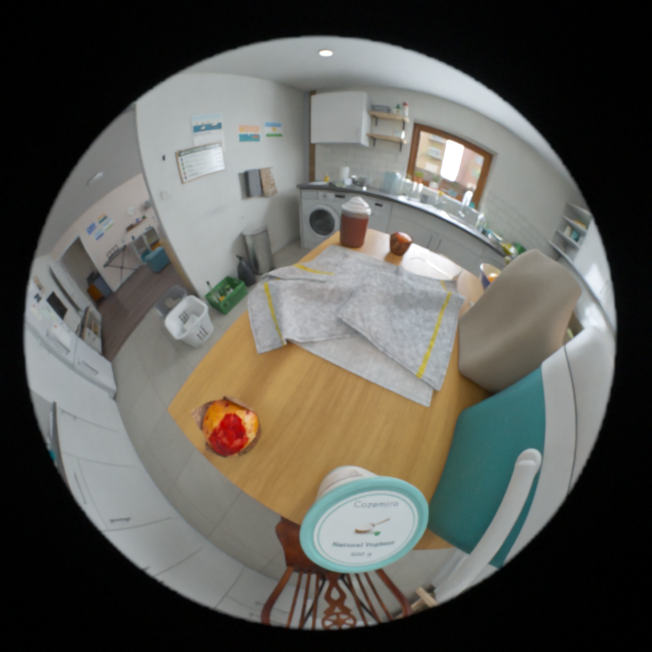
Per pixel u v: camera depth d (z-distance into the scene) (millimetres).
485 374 181
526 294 112
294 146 1205
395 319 291
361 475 105
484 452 95
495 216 855
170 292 1359
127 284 2066
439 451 164
